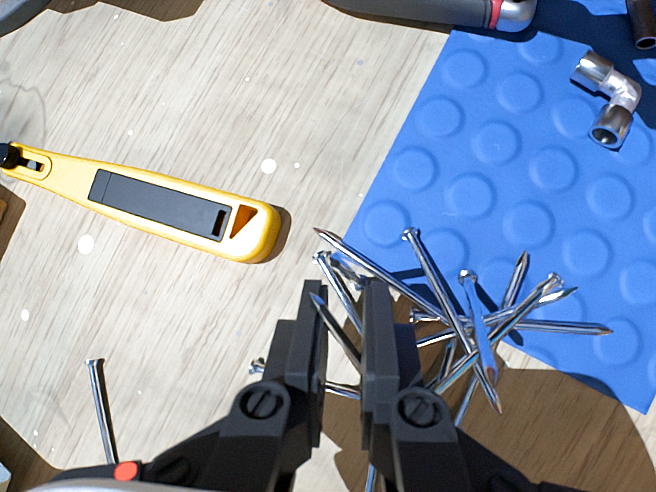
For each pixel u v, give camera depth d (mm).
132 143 184
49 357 176
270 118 172
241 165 171
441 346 146
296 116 170
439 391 130
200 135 177
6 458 174
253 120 174
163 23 192
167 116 182
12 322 183
